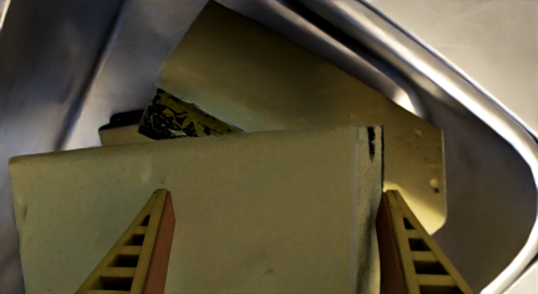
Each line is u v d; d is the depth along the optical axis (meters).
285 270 0.161
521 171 0.208
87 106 0.370
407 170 0.236
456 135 0.281
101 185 0.192
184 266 0.181
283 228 0.157
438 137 0.265
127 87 0.356
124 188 0.187
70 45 0.291
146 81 0.351
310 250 0.154
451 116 0.275
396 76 0.314
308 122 0.227
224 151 0.161
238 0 0.310
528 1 0.160
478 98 0.185
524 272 0.220
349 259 0.149
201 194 0.170
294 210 0.154
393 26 0.178
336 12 0.180
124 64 0.347
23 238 0.224
